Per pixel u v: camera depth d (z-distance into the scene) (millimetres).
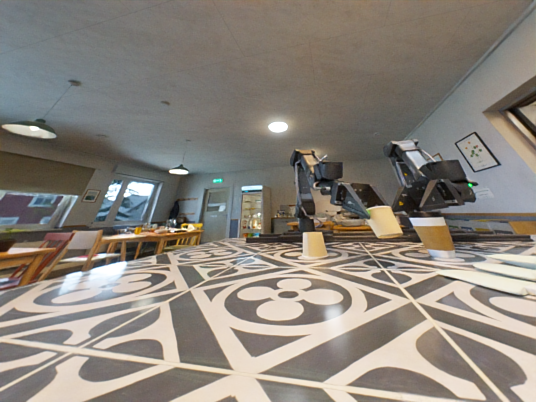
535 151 1680
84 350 138
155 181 5489
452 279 254
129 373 116
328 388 102
